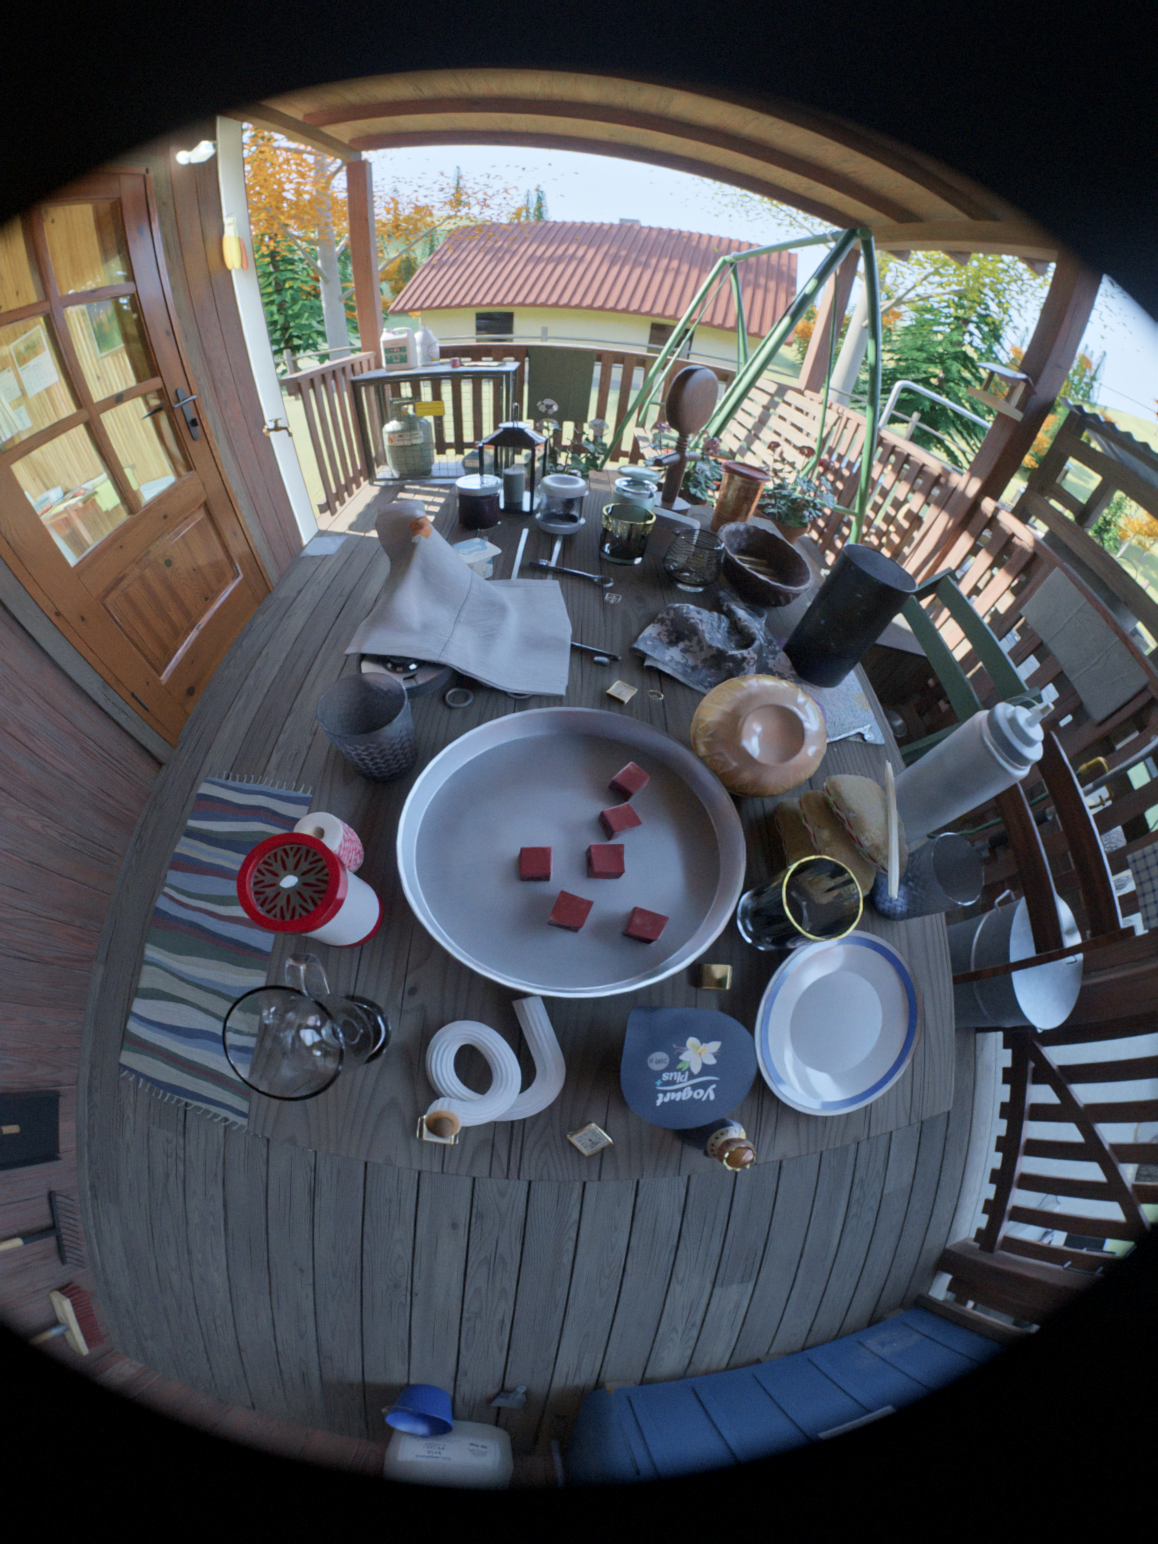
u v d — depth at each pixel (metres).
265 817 1.213
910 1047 0.292
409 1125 0.290
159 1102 0.750
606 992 0.323
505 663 0.531
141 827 1.178
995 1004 0.611
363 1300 0.489
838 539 1.866
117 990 0.903
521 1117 0.286
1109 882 0.319
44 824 0.809
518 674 0.530
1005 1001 0.583
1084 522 0.696
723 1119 0.269
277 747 1.346
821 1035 0.322
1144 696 0.466
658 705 0.523
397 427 2.081
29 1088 0.547
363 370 1.777
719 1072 0.270
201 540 1.244
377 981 0.357
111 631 0.962
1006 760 0.261
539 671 0.537
